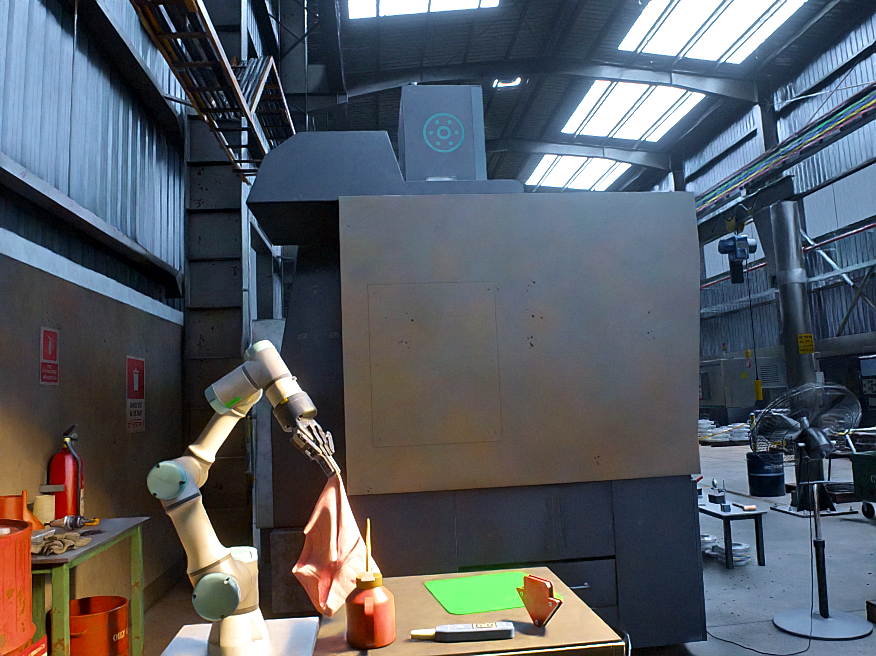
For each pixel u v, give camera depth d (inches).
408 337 129.97
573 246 135.07
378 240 131.71
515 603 52.56
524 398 130.80
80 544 92.97
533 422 130.44
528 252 134.11
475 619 49.41
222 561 51.73
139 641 113.84
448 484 127.70
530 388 131.12
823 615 140.20
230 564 52.21
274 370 52.81
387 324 129.89
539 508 129.88
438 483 127.56
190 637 59.35
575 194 136.33
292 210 140.47
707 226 349.43
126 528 107.50
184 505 51.82
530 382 131.25
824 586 140.64
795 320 272.95
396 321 130.10
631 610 129.25
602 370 132.79
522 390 130.94
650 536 131.17
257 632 55.82
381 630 44.44
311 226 153.84
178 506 51.69
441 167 177.37
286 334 173.89
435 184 137.23
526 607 48.20
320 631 48.13
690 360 134.62
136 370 176.54
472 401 129.69
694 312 135.81
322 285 176.11
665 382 133.65
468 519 128.47
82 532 104.90
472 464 128.52
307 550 49.85
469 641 44.90
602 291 134.57
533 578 47.98
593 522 130.50
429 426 128.44
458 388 129.73
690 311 135.76
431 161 177.32
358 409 127.77
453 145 178.34
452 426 128.83
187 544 51.75
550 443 130.28
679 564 131.06
